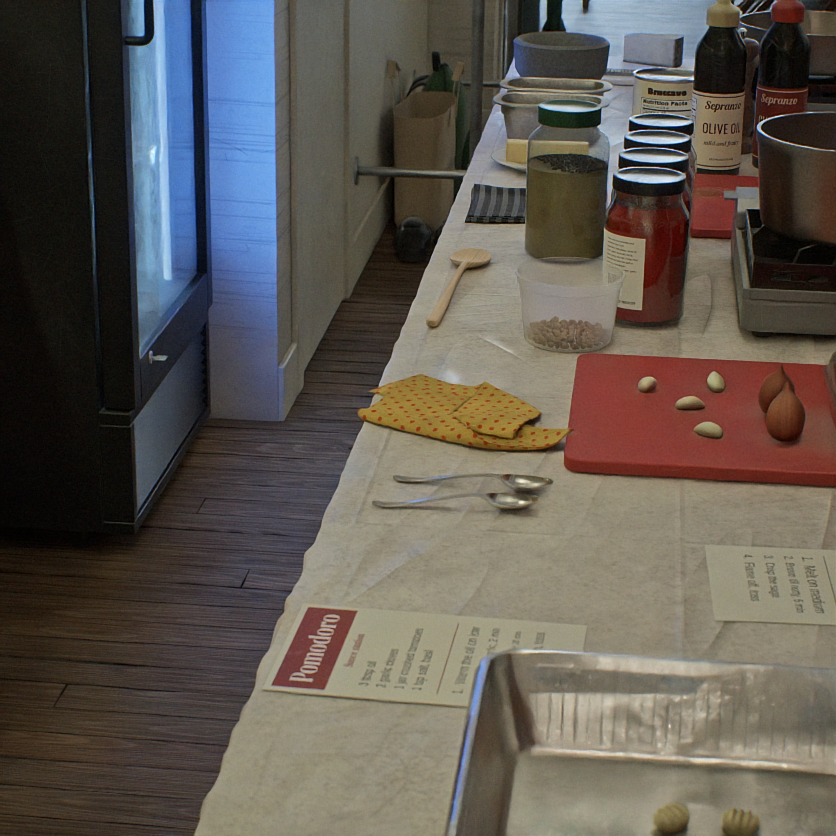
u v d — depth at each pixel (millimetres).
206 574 3748
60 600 3633
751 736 1295
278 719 1351
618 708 1302
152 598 3647
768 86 2859
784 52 2833
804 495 1740
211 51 4252
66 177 3562
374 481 1757
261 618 3575
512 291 2311
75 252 3608
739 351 2115
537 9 8507
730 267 2417
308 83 4665
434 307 2247
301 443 4397
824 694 1286
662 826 1215
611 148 3028
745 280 2155
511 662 1304
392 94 6039
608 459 1777
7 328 3674
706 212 2615
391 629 1479
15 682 3333
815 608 1523
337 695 1382
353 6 5331
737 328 2190
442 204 6086
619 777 1280
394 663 1428
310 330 4883
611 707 1303
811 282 2122
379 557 1606
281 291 4479
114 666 3393
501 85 3143
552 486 1752
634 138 2341
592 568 1591
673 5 10504
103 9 3450
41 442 3745
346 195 5330
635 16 10131
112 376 3683
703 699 1295
